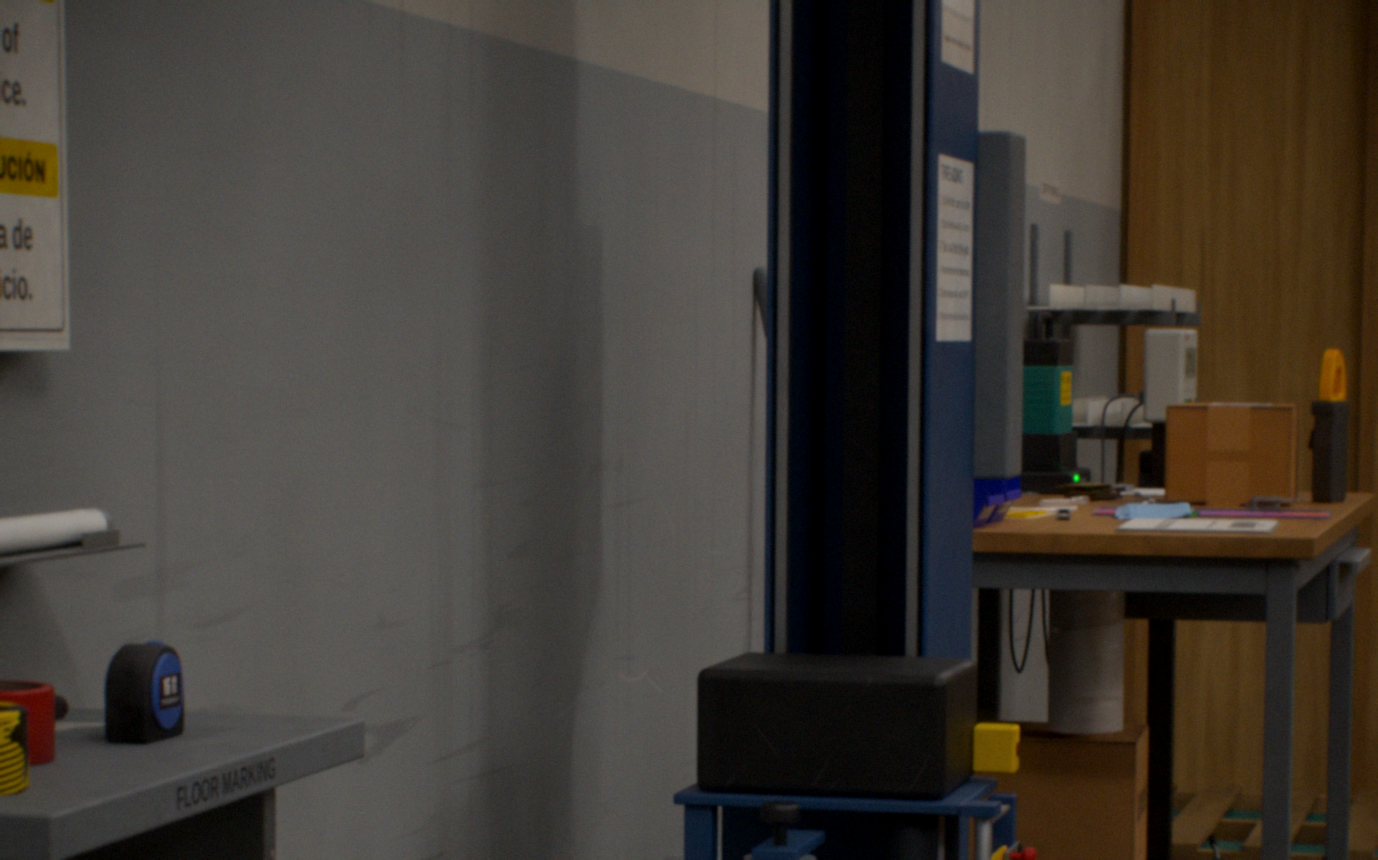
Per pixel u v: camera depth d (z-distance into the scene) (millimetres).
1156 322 7398
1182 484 6023
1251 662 8910
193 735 2517
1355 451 8802
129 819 2214
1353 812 7988
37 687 2377
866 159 3887
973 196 4043
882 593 4134
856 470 3921
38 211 2598
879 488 3920
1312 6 8730
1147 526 5252
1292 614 5149
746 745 3659
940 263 3846
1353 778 8837
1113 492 6448
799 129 3955
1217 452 6006
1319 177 8763
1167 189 8855
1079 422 7501
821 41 4055
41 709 2337
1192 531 5188
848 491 3925
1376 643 8832
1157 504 5651
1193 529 5193
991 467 4096
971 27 3994
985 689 6687
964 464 4037
